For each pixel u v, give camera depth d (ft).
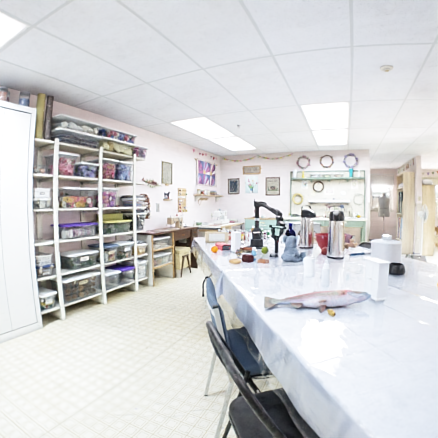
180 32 5.527
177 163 16.613
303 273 5.475
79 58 6.224
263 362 3.820
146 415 4.419
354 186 18.227
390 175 26.621
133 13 4.690
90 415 4.224
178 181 16.774
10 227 6.747
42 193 7.793
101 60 6.493
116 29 5.186
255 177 21.090
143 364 6.191
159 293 11.745
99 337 7.416
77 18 4.578
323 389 1.922
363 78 7.458
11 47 5.108
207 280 4.786
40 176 7.816
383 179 26.969
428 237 18.624
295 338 2.738
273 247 8.908
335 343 2.572
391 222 26.938
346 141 15.984
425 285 4.210
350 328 2.886
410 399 1.584
